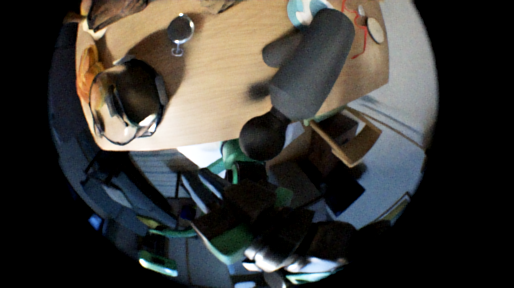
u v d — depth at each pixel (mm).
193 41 166
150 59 158
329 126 892
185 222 1487
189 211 632
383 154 453
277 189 82
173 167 1015
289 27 186
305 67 73
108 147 172
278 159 1230
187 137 207
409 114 228
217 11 142
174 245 900
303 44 79
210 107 200
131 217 552
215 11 142
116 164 608
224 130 216
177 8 143
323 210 594
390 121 429
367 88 285
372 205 331
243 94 205
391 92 416
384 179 345
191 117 198
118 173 575
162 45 156
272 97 90
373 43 244
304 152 1296
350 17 200
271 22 179
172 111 189
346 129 776
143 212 695
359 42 227
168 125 194
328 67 68
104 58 126
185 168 1042
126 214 510
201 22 160
